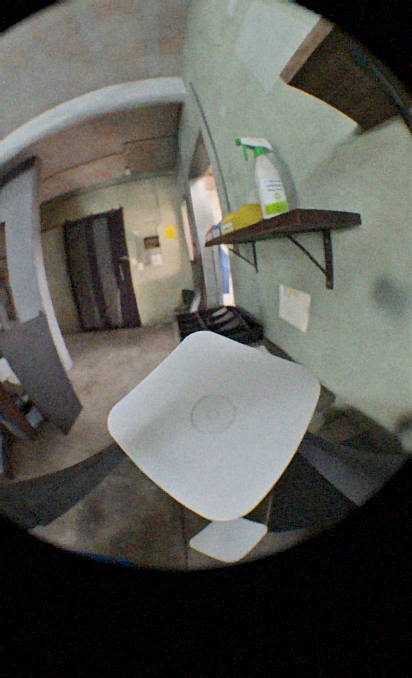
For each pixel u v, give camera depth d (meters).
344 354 0.225
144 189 2.806
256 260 0.645
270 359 0.067
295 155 0.286
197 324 0.791
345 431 0.119
